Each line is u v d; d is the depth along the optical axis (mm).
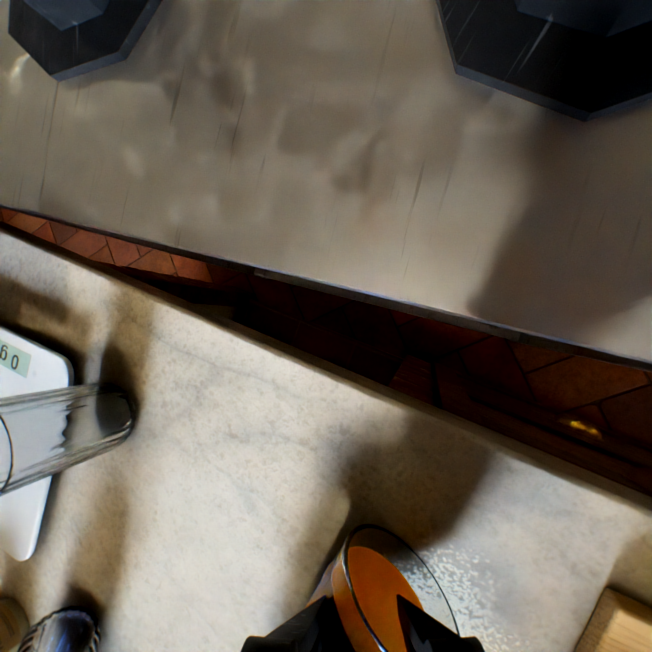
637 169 188
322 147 242
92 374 321
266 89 255
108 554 316
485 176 211
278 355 265
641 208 188
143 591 304
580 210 196
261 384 269
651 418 922
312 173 245
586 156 196
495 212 210
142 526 304
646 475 420
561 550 209
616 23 176
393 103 228
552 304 201
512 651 216
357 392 246
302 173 247
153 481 300
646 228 187
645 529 196
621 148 191
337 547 251
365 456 244
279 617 264
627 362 407
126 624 310
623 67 183
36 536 324
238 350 275
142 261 1431
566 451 465
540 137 202
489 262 211
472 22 205
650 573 195
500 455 219
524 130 205
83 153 310
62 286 333
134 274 744
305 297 1216
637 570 197
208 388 283
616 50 184
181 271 1373
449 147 217
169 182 281
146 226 288
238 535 275
